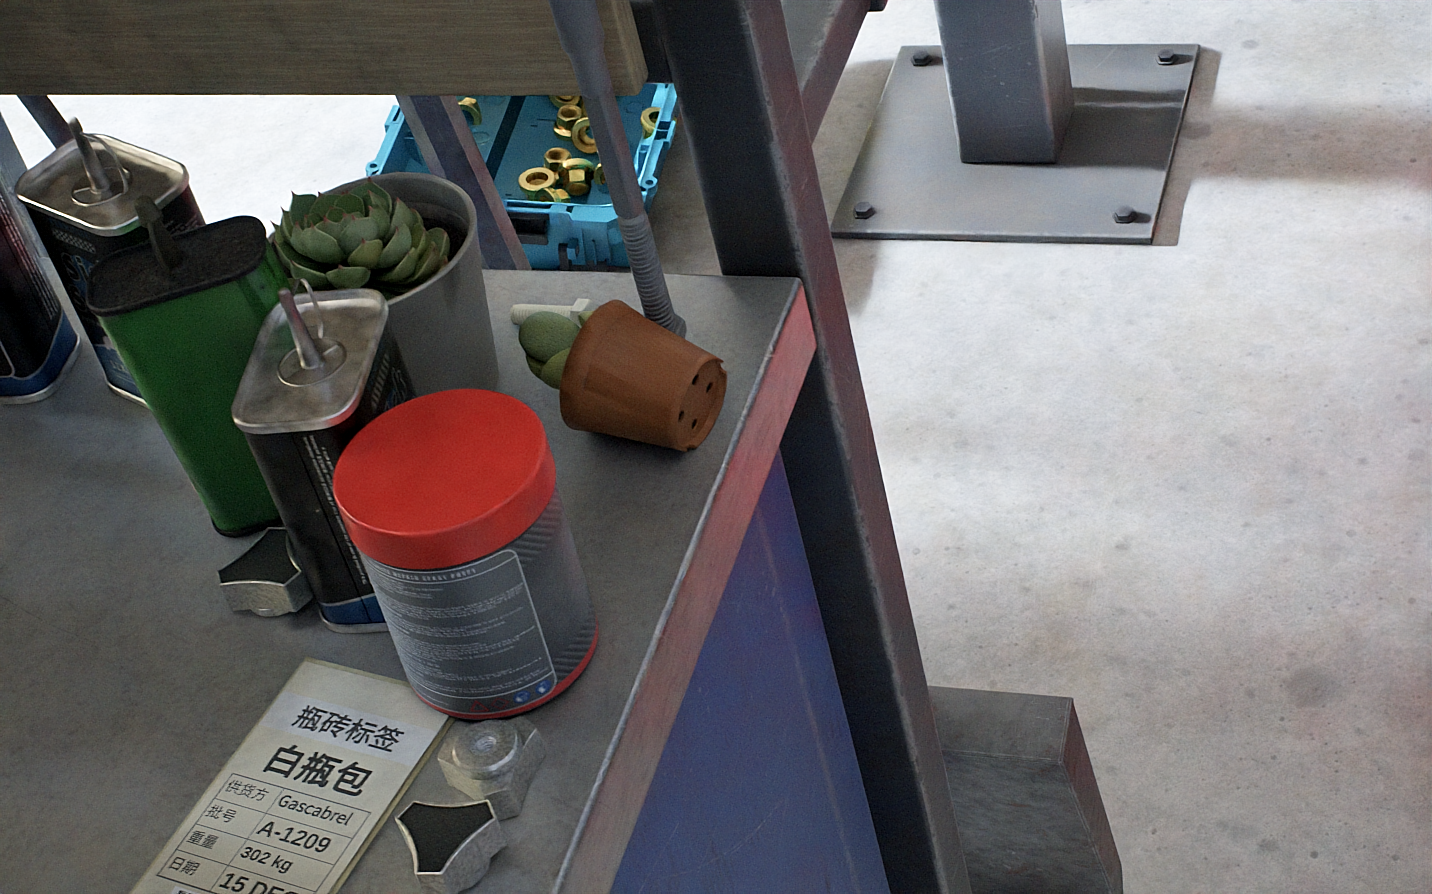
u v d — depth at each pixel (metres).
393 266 0.983
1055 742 1.549
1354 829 1.811
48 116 1.438
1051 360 2.256
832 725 1.191
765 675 1.091
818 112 1.076
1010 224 2.398
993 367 2.265
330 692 0.919
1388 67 2.480
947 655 2.016
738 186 1.031
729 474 0.973
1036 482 2.143
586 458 0.990
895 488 2.173
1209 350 2.224
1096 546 2.073
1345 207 2.333
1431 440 2.086
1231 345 2.223
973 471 2.169
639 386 0.957
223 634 0.956
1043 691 1.967
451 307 0.979
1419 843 1.791
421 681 0.890
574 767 0.870
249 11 0.998
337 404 0.878
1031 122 2.426
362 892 0.847
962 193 2.450
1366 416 2.123
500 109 2.654
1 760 0.929
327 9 0.986
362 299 0.921
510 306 1.074
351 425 0.876
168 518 1.014
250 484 0.979
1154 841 1.839
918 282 2.377
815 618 1.157
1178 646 1.974
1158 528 2.074
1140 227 2.356
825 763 1.183
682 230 2.513
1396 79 2.463
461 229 1.015
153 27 1.019
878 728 1.254
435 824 0.837
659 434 0.962
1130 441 2.158
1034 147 2.446
